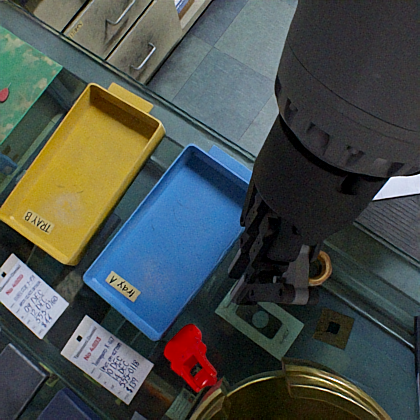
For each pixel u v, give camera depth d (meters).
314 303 0.264
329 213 0.241
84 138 0.601
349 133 0.190
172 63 1.646
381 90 0.170
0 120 0.624
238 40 1.633
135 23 1.316
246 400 0.307
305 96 0.196
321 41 0.179
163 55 1.553
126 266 0.555
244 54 1.618
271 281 0.316
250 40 1.627
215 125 1.571
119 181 0.581
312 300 0.263
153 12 1.345
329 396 0.262
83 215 0.577
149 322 0.536
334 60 0.176
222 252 0.517
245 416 0.305
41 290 0.564
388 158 0.194
